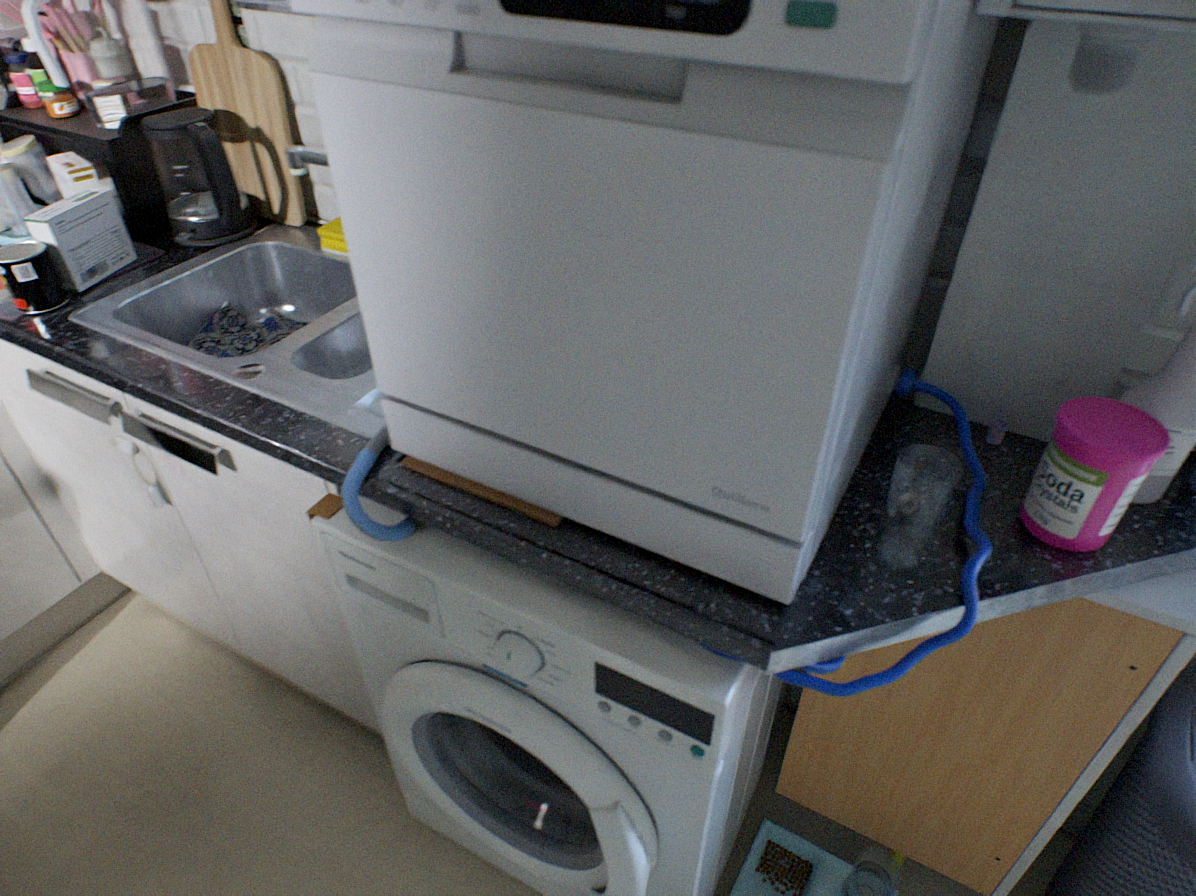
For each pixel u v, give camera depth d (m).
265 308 1.627
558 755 0.981
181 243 1.548
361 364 1.365
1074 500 0.848
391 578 1.011
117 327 1.299
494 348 0.818
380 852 1.515
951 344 1.040
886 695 1.169
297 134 1.544
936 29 0.514
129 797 1.604
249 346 1.511
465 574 0.953
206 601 1.629
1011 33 0.894
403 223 0.784
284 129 1.502
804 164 0.554
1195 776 0.996
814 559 0.881
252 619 1.549
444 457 0.977
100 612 1.983
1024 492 0.969
